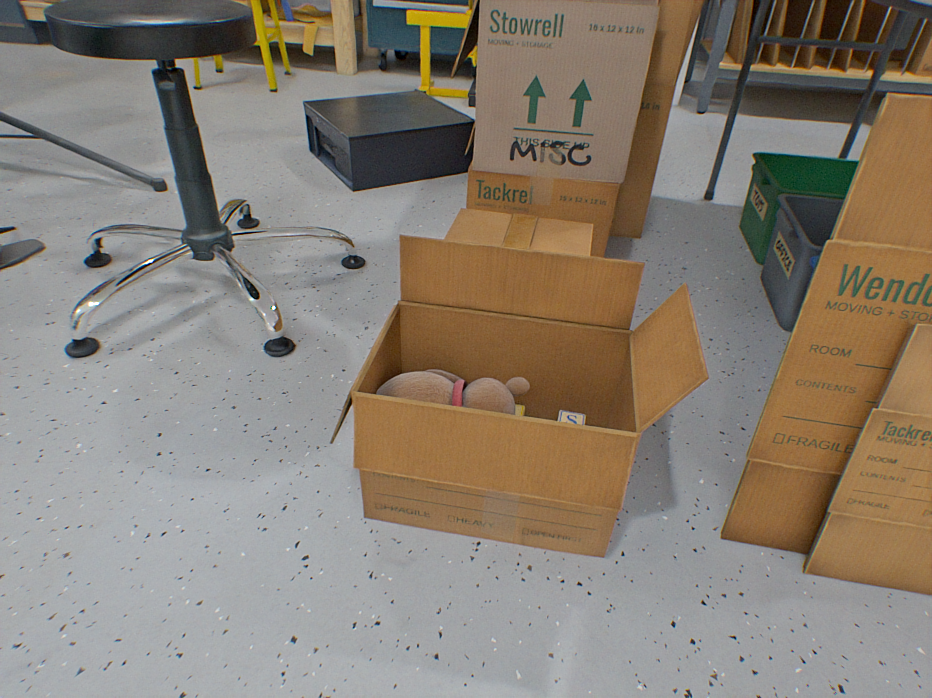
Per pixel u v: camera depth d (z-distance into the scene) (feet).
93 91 9.091
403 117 6.745
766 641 2.650
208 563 2.841
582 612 2.720
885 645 2.661
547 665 2.525
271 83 9.428
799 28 9.416
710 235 5.957
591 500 2.576
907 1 2.648
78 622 2.594
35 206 5.842
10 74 9.639
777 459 2.783
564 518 2.821
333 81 10.218
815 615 2.759
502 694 2.426
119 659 2.477
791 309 4.519
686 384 2.350
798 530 2.948
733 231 6.053
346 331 4.393
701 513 3.196
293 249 5.368
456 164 6.929
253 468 3.317
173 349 4.138
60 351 4.070
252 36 3.799
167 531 2.973
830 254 2.317
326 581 2.790
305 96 9.396
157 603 2.674
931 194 2.160
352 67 10.530
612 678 2.494
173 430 3.524
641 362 2.768
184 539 2.940
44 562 2.814
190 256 4.473
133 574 2.782
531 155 4.053
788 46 9.913
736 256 5.614
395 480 2.871
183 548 2.900
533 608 2.726
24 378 3.837
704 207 6.516
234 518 3.049
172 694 2.378
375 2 10.009
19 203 5.880
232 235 4.624
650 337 2.826
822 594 2.846
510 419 2.501
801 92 10.932
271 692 2.397
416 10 10.074
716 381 4.102
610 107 3.814
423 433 2.588
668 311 2.813
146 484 3.200
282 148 7.459
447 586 2.795
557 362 3.223
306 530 3.009
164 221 5.704
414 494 2.907
